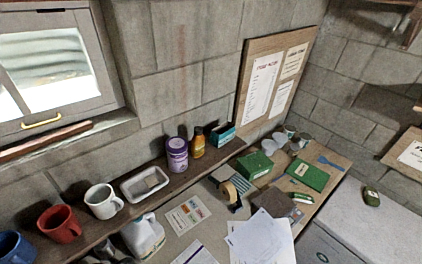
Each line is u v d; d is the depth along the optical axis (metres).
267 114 1.377
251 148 1.533
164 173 0.804
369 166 1.432
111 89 0.701
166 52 0.664
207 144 0.983
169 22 0.616
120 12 0.516
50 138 0.590
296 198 1.183
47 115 0.611
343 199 1.298
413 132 1.151
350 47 1.230
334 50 1.299
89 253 0.939
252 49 0.895
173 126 0.871
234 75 0.971
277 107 1.428
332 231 1.146
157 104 0.749
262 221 1.074
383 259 1.036
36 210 0.648
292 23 1.068
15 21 0.468
